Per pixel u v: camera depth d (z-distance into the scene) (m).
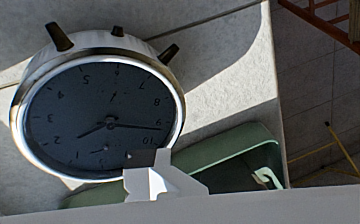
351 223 0.060
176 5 0.203
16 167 0.233
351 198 0.067
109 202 0.246
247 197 0.067
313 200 0.066
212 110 0.268
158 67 0.171
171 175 0.092
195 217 0.060
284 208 0.063
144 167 0.098
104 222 0.058
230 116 0.279
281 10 1.303
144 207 0.063
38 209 0.264
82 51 0.153
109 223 0.058
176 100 0.182
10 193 0.245
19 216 0.062
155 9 0.200
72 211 0.063
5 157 0.226
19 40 0.185
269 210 0.062
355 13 0.867
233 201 0.065
